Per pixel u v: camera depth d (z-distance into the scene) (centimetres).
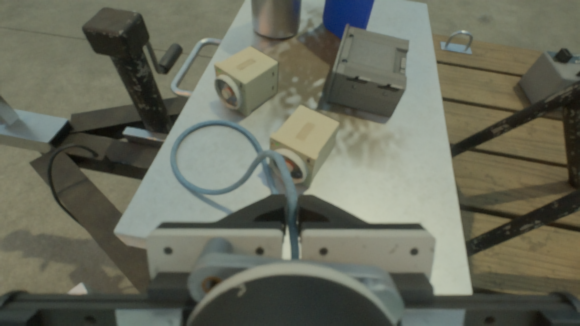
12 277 89.2
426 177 31.6
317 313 5.5
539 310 8.9
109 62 149.3
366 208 29.0
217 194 26.8
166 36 164.1
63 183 59.0
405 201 29.8
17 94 133.8
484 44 93.0
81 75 142.8
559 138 71.6
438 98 39.1
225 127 33.7
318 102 37.0
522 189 62.0
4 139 62.6
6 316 8.5
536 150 68.8
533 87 77.2
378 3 52.7
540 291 50.2
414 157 33.1
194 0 187.8
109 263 92.6
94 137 66.4
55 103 131.5
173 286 8.9
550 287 50.7
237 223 10.2
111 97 134.9
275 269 6.8
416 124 36.1
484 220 57.2
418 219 28.7
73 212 55.8
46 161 61.4
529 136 71.3
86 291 44.2
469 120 73.0
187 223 10.1
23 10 173.8
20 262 91.8
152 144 65.8
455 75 82.9
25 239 96.0
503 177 63.5
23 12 172.6
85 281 89.3
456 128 71.1
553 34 180.4
